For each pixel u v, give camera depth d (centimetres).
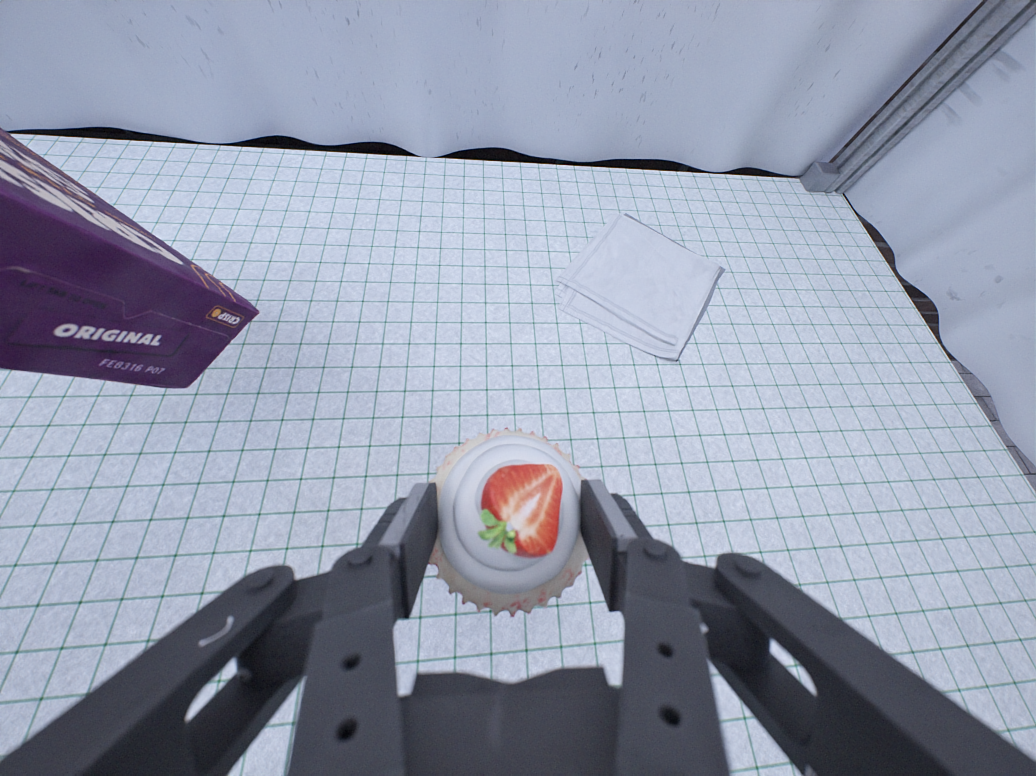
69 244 11.5
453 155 54.8
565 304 35.5
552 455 13.7
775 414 32.7
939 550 28.8
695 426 31.4
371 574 7.2
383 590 6.8
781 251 42.4
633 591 6.7
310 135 41.7
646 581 7.0
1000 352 34.8
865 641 5.6
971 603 27.3
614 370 33.1
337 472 26.9
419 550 9.7
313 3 31.9
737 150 45.5
